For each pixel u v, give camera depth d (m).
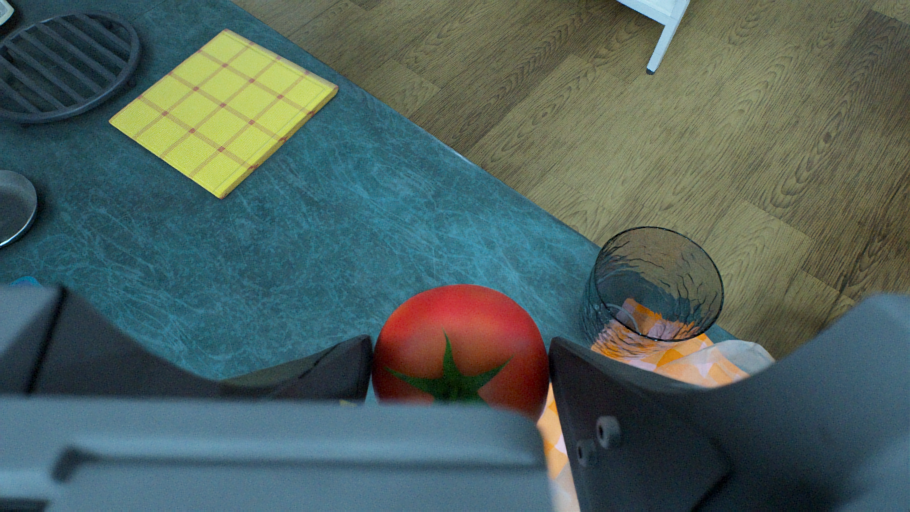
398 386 0.136
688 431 0.065
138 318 0.411
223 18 0.582
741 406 0.054
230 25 0.576
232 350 0.397
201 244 0.442
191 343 0.400
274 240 0.443
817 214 1.383
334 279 0.424
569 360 0.124
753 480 0.053
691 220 1.381
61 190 0.472
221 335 0.403
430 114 1.577
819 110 1.556
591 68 1.657
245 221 0.453
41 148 0.497
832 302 1.263
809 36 1.709
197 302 0.417
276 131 0.491
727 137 1.513
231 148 0.482
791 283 1.289
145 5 0.595
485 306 0.136
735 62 1.658
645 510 0.080
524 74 1.650
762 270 1.307
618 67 1.657
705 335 0.378
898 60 1.649
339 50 1.719
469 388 0.135
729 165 1.465
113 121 0.503
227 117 0.500
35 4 0.600
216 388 0.062
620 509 0.091
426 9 1.809
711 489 0.060
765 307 1.260
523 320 0.139
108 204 0.464
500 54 1.696
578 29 1.746
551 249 0.434
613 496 0.095
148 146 0.485
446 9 1.807
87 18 0.559
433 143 0.490
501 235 0.441
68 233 0.450
